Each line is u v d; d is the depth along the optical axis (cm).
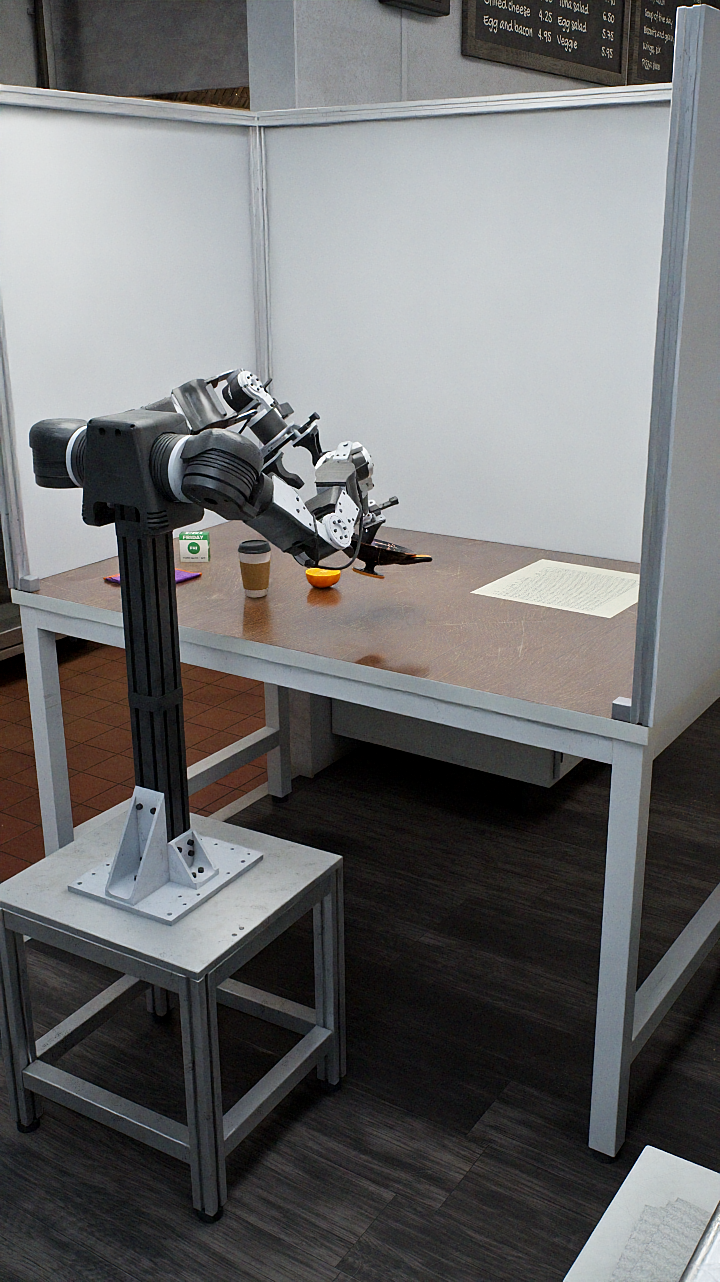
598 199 249.1
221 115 275.9
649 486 169.3
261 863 210.6
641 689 179.2
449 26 348.4
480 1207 198.9
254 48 297.9
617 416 259.5
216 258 286.1
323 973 218.6
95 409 262.5
